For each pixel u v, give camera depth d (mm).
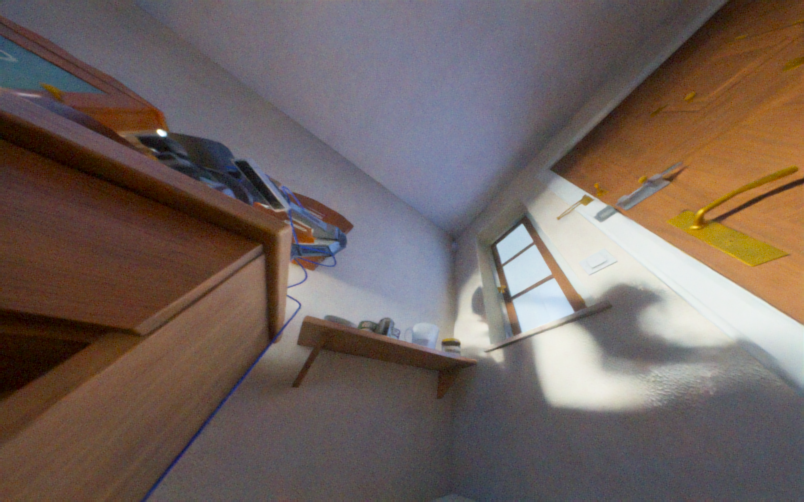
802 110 398
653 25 896
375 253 1007
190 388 260
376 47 935
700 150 523
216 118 794
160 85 708
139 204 181
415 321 939
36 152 158
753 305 327
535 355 622
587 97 1091
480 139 1244
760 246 355
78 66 508
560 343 574
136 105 553
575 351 530
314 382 546
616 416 405
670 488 315
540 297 917
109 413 161
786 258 329
